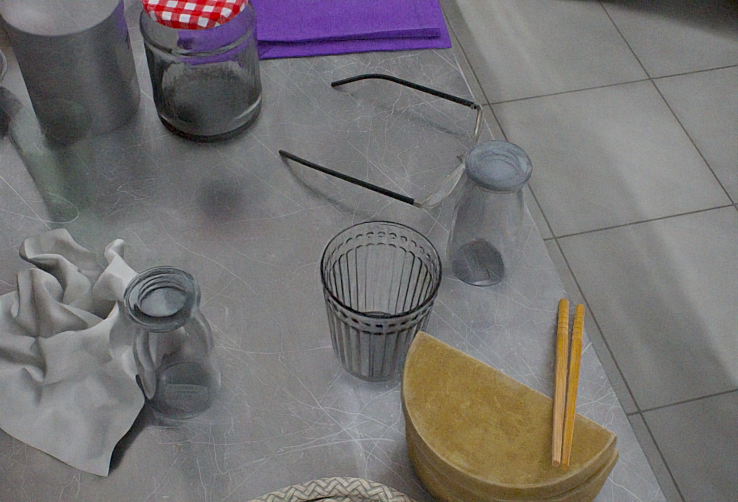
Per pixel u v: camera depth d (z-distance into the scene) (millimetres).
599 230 1880
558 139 2041
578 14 2323
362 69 880
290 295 712
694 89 2160
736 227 1897
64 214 755
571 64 2202
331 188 783
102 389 655
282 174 791
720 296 1785
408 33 901
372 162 803
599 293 1780
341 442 636
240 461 625
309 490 598
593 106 2112
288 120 833
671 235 1878
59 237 700
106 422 631
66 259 710
